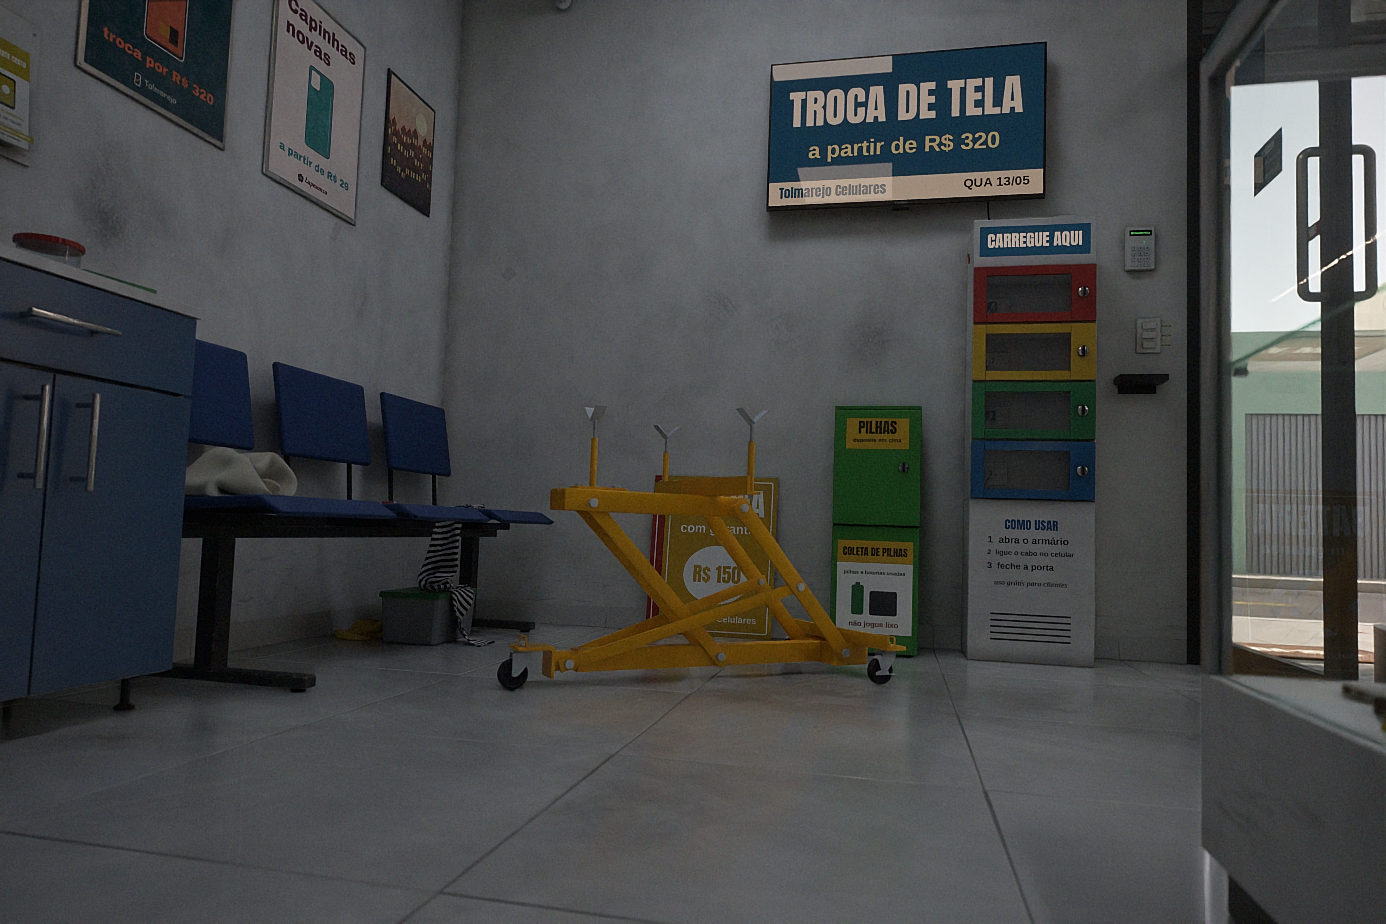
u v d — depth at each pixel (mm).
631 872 996
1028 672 2614
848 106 3222
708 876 992
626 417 3412
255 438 2547
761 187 3355
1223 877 1046
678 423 3364
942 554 3116
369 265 3079
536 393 3502
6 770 1298
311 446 2587
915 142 3159
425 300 3449
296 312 2709
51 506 1488
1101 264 3065
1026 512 2826
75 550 1534
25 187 1861
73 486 1527
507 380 3534
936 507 3132
